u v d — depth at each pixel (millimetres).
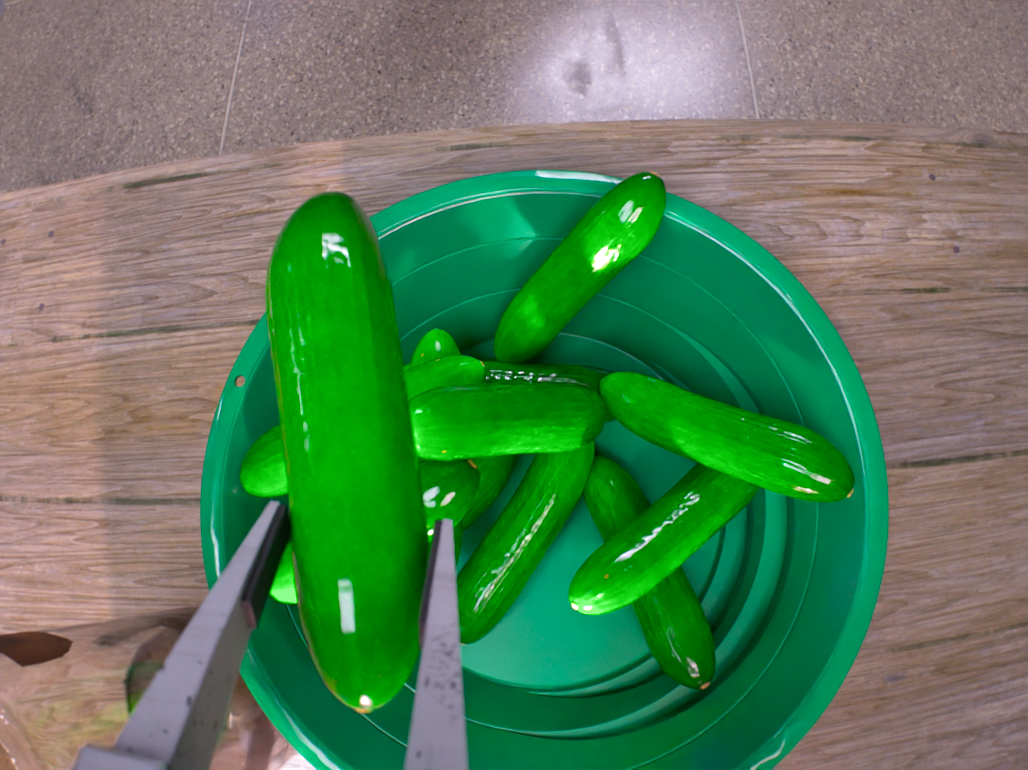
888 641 405
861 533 354
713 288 402
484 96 1374
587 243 378
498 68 1387
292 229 193
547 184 399
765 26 1391
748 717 347
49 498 446
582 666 410
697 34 1390
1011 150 473
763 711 345
